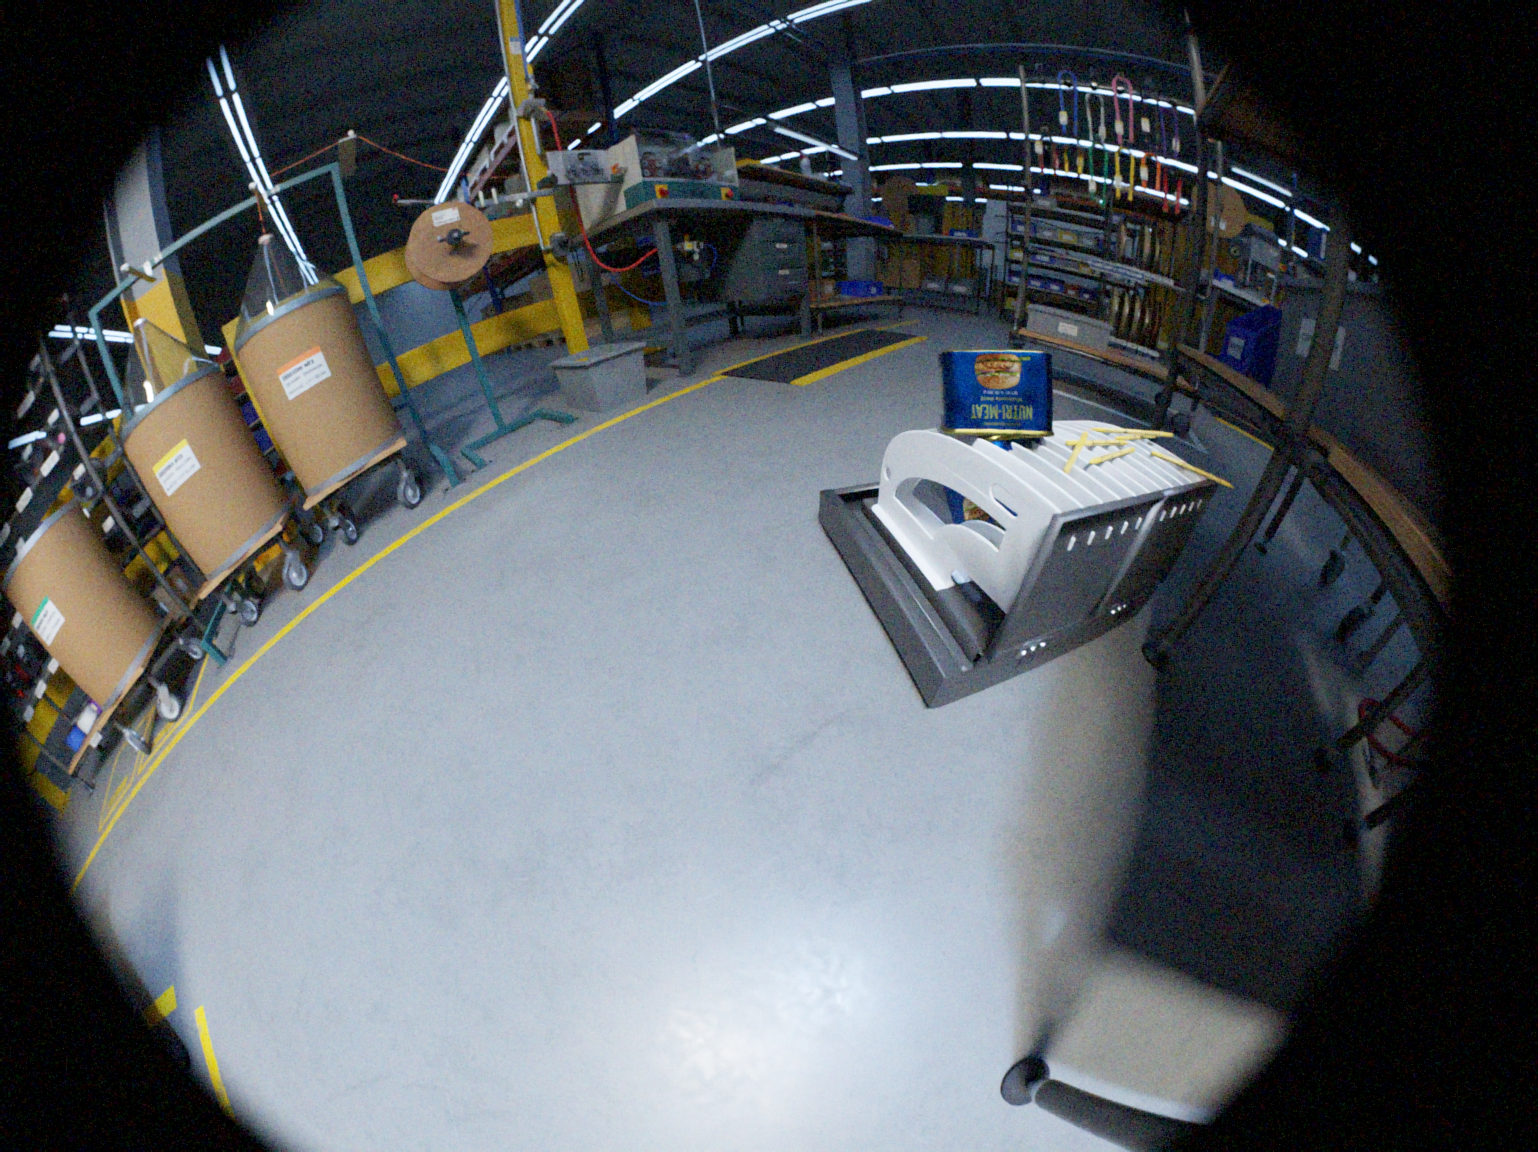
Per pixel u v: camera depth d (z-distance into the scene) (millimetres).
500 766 418
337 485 841
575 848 342
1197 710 292
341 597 760
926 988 201
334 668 570
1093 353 1073
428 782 399
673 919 285
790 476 842
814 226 1732
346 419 791
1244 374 264
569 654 546
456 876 309
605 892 307
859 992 213
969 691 399
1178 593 437
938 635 395
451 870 314
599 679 508
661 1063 177
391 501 1191
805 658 494
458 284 1007
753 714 446
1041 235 2389
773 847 330
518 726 461
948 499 427
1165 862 192
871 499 564
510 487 1027
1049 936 198
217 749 398
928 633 400
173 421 346
